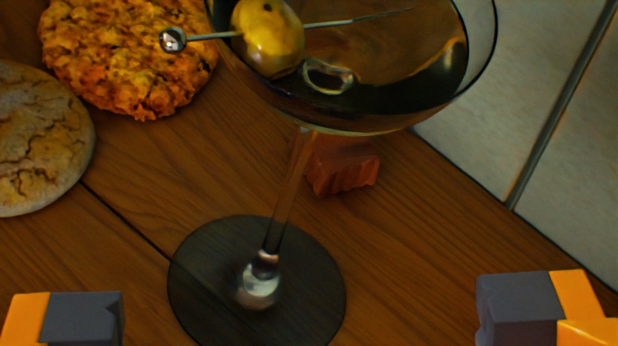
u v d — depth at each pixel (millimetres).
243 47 462
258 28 459
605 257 637
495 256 642
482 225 650
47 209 611
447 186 659
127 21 665
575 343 199
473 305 624
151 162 635
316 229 631
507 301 207
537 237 652
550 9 585
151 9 669
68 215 611
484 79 628
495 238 647
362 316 610
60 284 591
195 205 626
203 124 653
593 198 623
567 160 622
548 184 636
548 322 201
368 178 646
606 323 199
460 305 623
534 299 207
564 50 591
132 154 635
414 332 611
